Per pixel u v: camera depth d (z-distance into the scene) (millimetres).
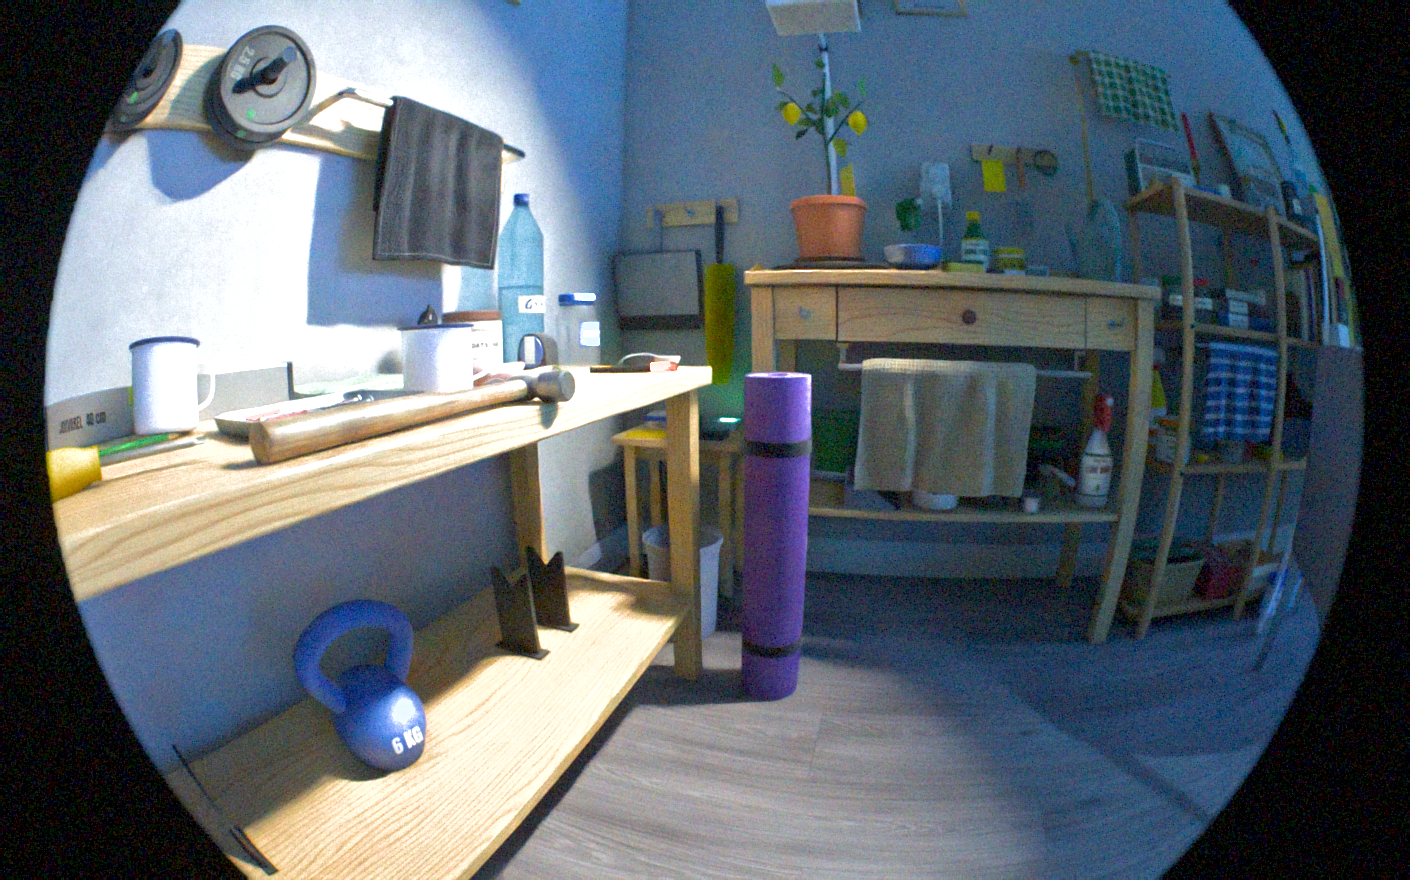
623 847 578
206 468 227
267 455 243
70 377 234
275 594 563
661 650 1138
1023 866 432
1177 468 860
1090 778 560
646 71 1511
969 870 462
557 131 1221
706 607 1169
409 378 526
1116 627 991
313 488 257
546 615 872
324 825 332
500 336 884
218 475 216
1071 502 1036
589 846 574
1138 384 878
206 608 440
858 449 1013
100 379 296
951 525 1421
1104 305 895
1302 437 760
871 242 1395
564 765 544
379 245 655
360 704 450
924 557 1439
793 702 936
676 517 985
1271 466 754
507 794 468
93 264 256
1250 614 788
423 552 874
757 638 938
